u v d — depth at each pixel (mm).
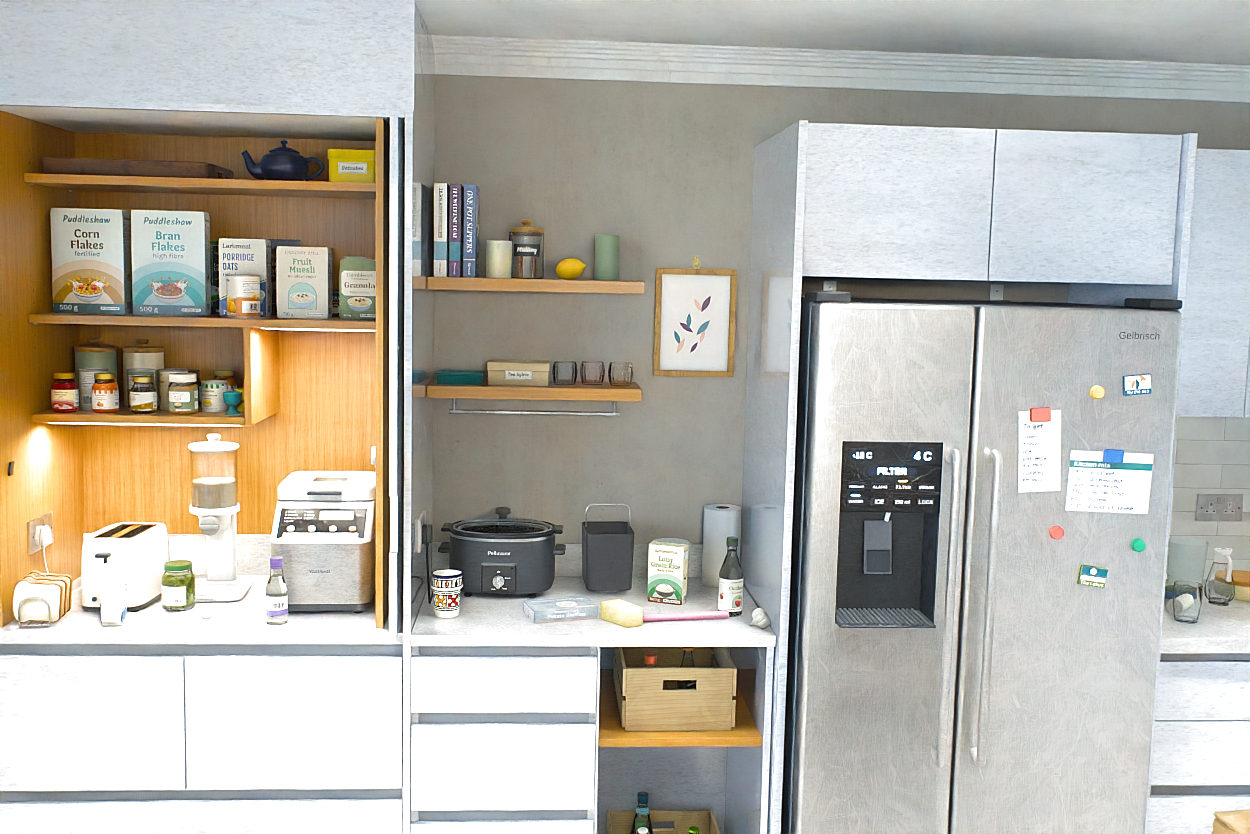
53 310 3338
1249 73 3617
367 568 3225
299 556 3190
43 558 3245
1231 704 3265
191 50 2930
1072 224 3072
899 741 3072
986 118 3651
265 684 3081
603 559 3455
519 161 3571
